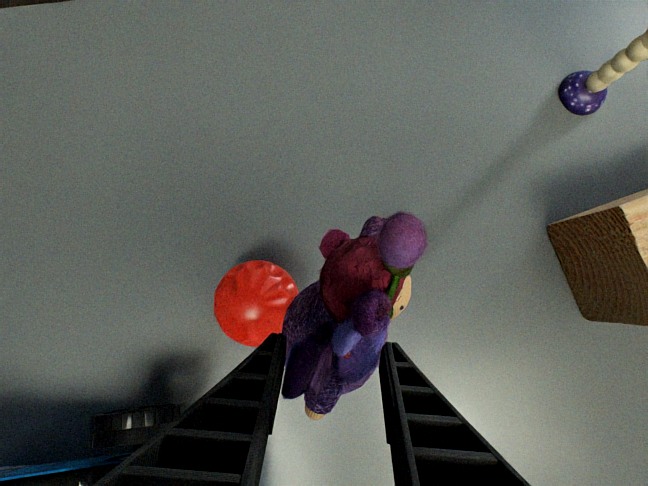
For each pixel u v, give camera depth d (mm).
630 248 279
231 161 361
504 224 364
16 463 316
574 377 346
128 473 86
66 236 344
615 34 398
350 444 330
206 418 109
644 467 338
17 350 329
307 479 324
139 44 374
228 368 334
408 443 99
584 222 313
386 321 106
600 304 327
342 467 327
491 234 362
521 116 380
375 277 118
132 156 357
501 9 396
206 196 355
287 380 129
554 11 399
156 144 360
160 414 262
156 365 332
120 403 327
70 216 347
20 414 322
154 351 334
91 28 374
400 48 385
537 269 359
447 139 373
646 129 384
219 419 109
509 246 361
